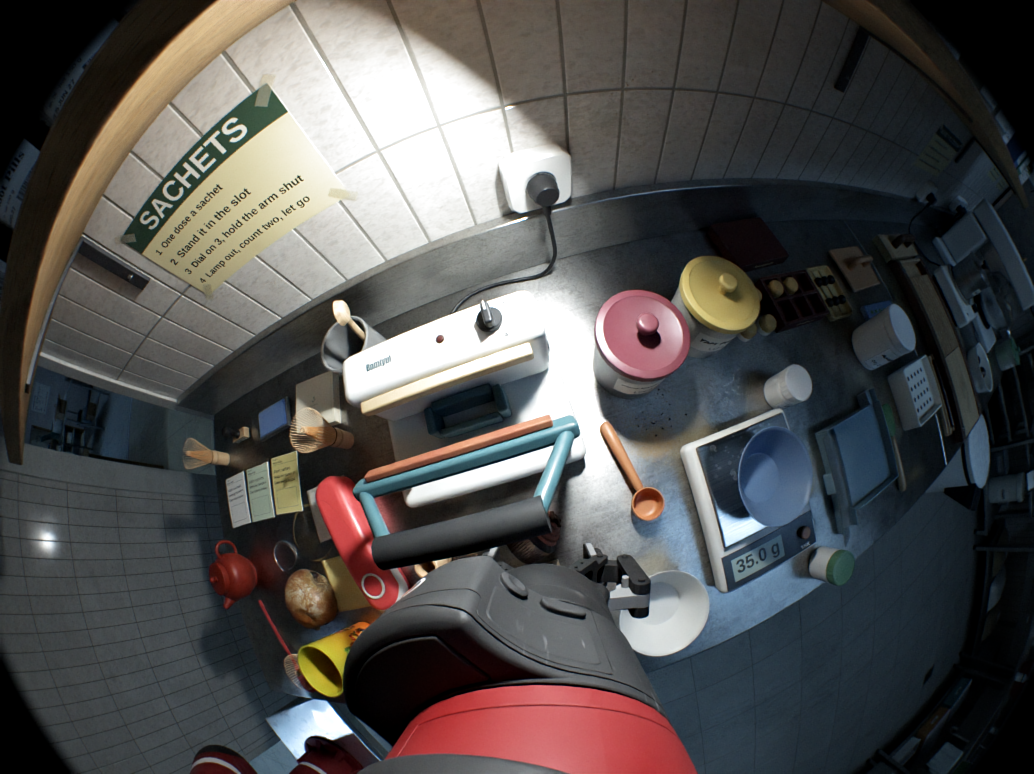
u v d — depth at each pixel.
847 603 0.928
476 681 0.063
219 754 0.171
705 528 0.358
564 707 0.052
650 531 0.392
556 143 0.290
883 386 0.361
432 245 0.394
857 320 0.391
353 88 0.163
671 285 0.453
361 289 0.414
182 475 1.027
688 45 0.155
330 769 0.377
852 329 0.391
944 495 0.848
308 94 0.148
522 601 0.098
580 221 0.410
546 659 0.069
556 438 0.272
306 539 0.455
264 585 0.450
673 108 0.245
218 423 0.538
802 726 0.788
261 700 0.907
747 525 0.334
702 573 0.369
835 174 0.315
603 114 0.255
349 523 0.396
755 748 0.824
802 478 0.302
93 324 0.176
